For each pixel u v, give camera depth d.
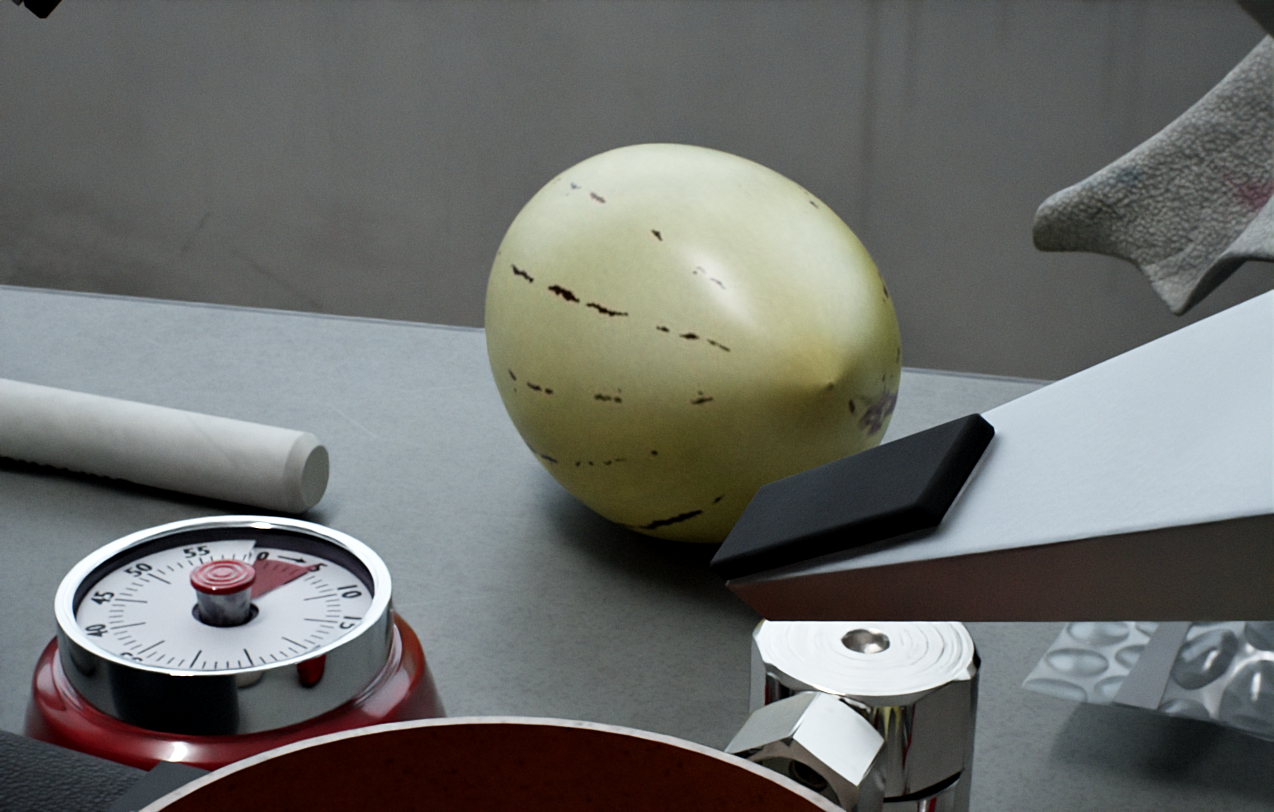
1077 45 1.346
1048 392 0.145
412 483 0.463
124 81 1.492
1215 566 0.118
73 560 0.432
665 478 0.403
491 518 0.449
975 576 0.140
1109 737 0.377
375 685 0.348
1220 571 0.118
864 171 1.405
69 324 0.540
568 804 0.230
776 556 0.164
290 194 1.497
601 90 1.423
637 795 0.227
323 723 0.338
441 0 1.423
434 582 0.425
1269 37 0.380
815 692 0.277
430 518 0.449
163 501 0.455
